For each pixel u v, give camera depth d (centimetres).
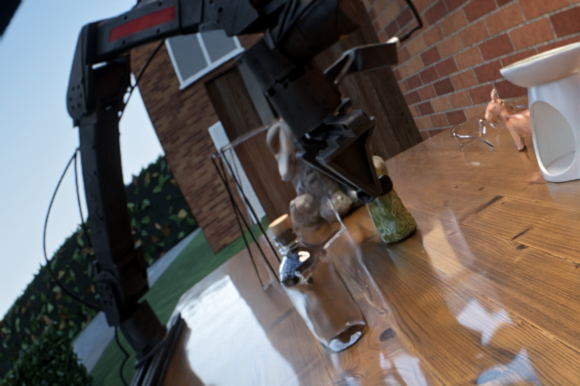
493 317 28.8
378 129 361.2
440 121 210.0
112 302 43.1
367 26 323.0
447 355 27.1
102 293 42.3
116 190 39.4
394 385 26.5
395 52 40.5
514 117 58.9
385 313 34.8
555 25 108.4
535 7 109.3
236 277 71.0
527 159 57.0
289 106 36.0
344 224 65.8
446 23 150.3
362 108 347.9
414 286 36.9
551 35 112.3
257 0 29.2
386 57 40.1
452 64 166.4
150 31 28.1
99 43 26.7
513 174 53.3
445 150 84.6
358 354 31.1
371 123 38.8
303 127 37.8
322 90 37.0
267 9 30.1
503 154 63.9
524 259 33.8
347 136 36.9
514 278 31.9
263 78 33.6
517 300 29.4
